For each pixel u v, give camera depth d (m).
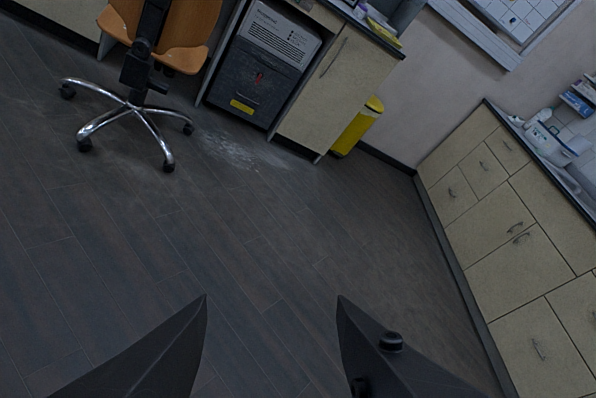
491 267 2.264
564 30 2.487
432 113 2.908
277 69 2.033
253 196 1.903
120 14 1.174
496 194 2.426
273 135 2.358
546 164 2.234
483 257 2.344
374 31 1.860
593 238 1.827
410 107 2.862
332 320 1.635
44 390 0.919
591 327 1.699
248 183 1.951
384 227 2.456
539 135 2.470
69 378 0.964
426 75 2.678
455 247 2.567
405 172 3.317
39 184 1.280
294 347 1.428
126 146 1.634
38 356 0.958
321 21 1.821
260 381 1.257
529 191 2.225
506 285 2.136
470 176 2.681
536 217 2.126
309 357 1.435
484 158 2.626
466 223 2.558
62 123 1.516
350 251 2.059
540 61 2.636
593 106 2.647
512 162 2.407
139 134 1.732
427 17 2.391
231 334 1.315
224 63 1.996
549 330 1.849
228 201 1.771
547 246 2.011
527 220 2.169
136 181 1.535
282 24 1.883
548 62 2.644
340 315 0.117
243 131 2.266
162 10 1.124
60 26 1.839
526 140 2.486
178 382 0.093
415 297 2.116
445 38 2.493
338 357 1.515
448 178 2.872
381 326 0.099
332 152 2.732
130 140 1.673
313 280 1.738
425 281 2.294
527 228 2.155
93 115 1.646
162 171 1.657
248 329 1.367
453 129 3.024
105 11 1.351
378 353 0.085
